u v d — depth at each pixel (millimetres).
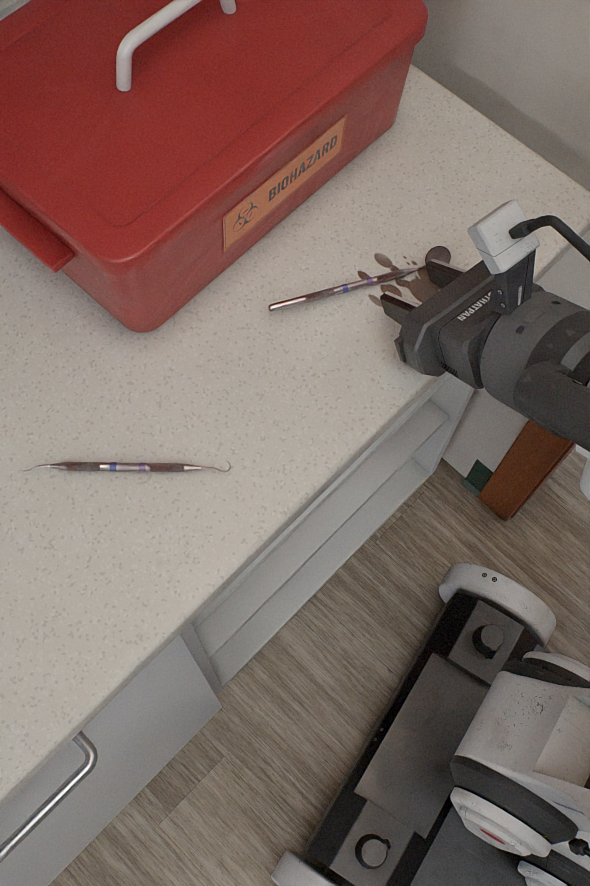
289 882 1253
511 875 1260
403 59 756
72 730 636
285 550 1250
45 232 695
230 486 706
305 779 1463
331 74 702
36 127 677
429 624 1567
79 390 735
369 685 1525
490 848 1274
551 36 825
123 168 664
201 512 697
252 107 690
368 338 760
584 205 820
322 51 714
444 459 1688
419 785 1284
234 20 725
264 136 676
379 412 734
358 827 1242
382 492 1535
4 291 769
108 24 720
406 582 1595
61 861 1227
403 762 1296
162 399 733
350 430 727
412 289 780
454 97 866
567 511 1655
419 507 1651
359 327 764
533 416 572
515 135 951
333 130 745
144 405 731
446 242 800
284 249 793
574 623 1574
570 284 1057
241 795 1451
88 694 642
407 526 1636
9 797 629
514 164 836
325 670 1532
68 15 723
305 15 729
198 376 742
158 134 677
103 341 753
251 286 777
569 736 833
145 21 667
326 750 1482
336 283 781
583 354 577
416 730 1314
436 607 1579
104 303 743
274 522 695
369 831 1240
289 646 1547
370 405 736
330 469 714
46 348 749
